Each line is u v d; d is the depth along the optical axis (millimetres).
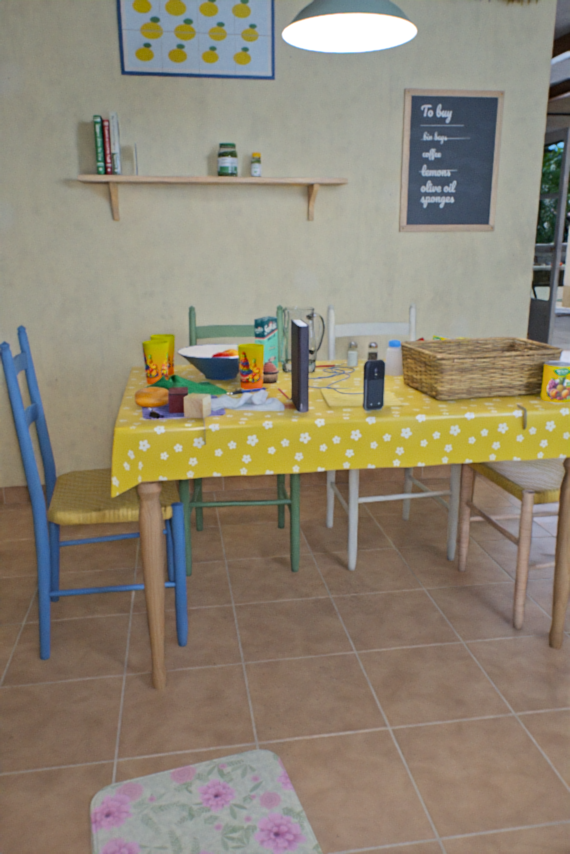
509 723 1776
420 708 1831
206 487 3368
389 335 3332
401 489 3397
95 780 1596
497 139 3167
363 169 3120
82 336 3108
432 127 3111
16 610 2315
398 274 3265
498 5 3039
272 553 2718
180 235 3067
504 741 1714
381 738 1723
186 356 2148
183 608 2073
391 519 3040
